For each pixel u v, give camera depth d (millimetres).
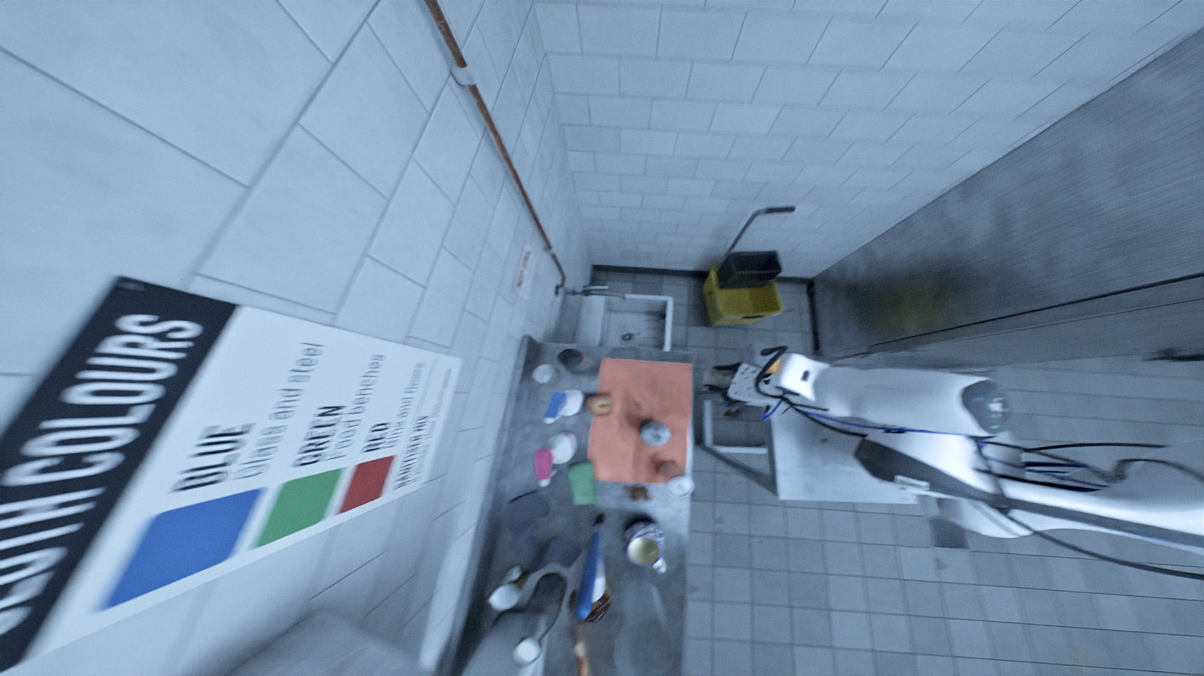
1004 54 685
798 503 1559
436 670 557
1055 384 1786
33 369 146
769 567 1465
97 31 152
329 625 284
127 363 168
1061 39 651
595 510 749
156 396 179
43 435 146
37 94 139
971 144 912
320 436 281
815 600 1423
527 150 700
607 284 1973
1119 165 705
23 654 147
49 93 142
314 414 273
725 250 1633
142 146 169
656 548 703
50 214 145
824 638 1376
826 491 802
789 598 1425
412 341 398
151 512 183
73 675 167
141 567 181
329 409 287
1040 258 825
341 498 310
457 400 523
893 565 1474
